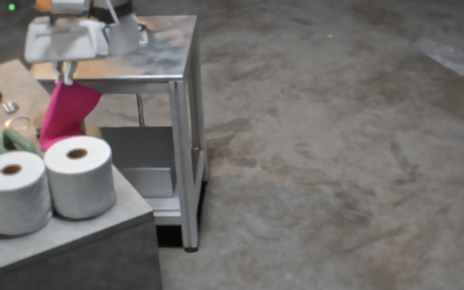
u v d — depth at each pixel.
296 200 2.936
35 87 2.078
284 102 3.473
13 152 1.754
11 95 2.051
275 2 4.277
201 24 4.101
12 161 1.627
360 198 2.930
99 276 1.663
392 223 2.812
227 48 3.883
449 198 2.908
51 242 1.587
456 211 2.847
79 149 1.657
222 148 3.216
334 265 2.655
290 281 2.604
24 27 4.174
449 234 2.751
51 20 1.843
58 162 1.618
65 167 1.604
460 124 3.289
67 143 1.671
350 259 2.675
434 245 2.710
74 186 1.603
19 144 1.708
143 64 2.479
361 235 2.769
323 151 3.173
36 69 2.486
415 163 3.087
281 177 3.050
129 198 1.691
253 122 3.357
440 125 3.288
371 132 3.266
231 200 2.951
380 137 3.235
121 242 1.654
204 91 3.571
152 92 2.447
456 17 4.074
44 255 1.575
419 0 4.246
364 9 4.175
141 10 4.266
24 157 1.637
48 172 1.618
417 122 3.312
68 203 1.627
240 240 2.774
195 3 4.306
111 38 2.513
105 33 1.770
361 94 3.502
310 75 3.648
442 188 2.956
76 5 1.742
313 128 3.305
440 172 3.035
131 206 1.670
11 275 1.556
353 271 2.628
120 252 1.663
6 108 1.984
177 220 2.672
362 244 2.732
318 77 3.631
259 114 3.404
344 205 2.902
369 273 2.617
